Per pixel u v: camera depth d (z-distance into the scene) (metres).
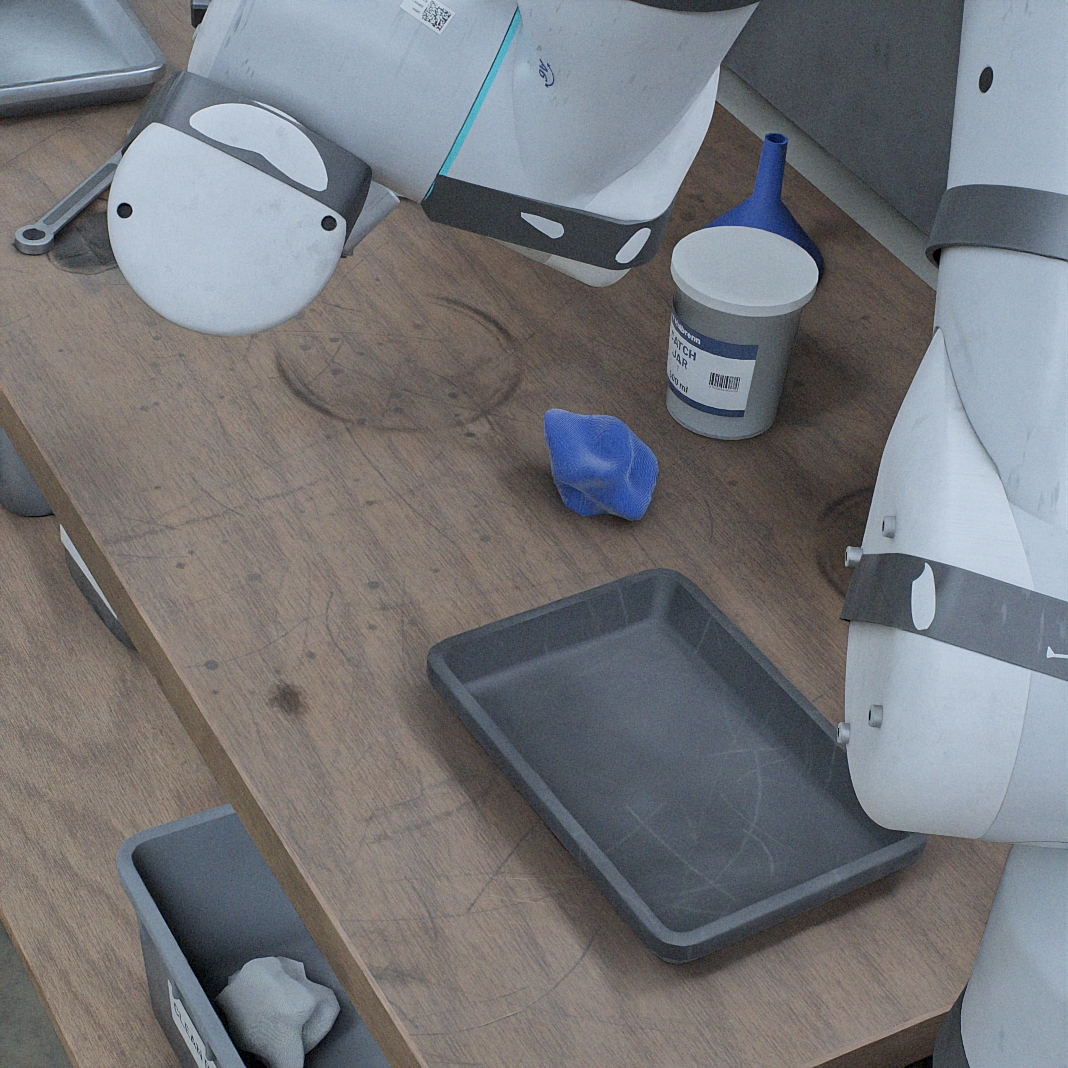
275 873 1.158
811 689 1.252
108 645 2.261
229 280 0.967
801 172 1.773
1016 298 0.695
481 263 1.546
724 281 1.363
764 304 1.347
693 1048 1.059
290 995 1.871
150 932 1.777
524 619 1.229
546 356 1.470
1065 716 0.674
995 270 0.702
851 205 1.727
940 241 0.721
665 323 1.510
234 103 0.964
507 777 1.181
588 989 1.080
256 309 0.971
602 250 1.014
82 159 1.602
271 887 1.940
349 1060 1.901
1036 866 0.797
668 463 1.395
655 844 1.150
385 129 0.993
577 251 1.018
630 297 1.530
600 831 1.154
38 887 2.018
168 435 1.373
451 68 0.983
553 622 1.239
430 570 1.300
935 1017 1.089
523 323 1.496
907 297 1.560
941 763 0.683
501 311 1.504
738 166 1.674
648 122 0.966
